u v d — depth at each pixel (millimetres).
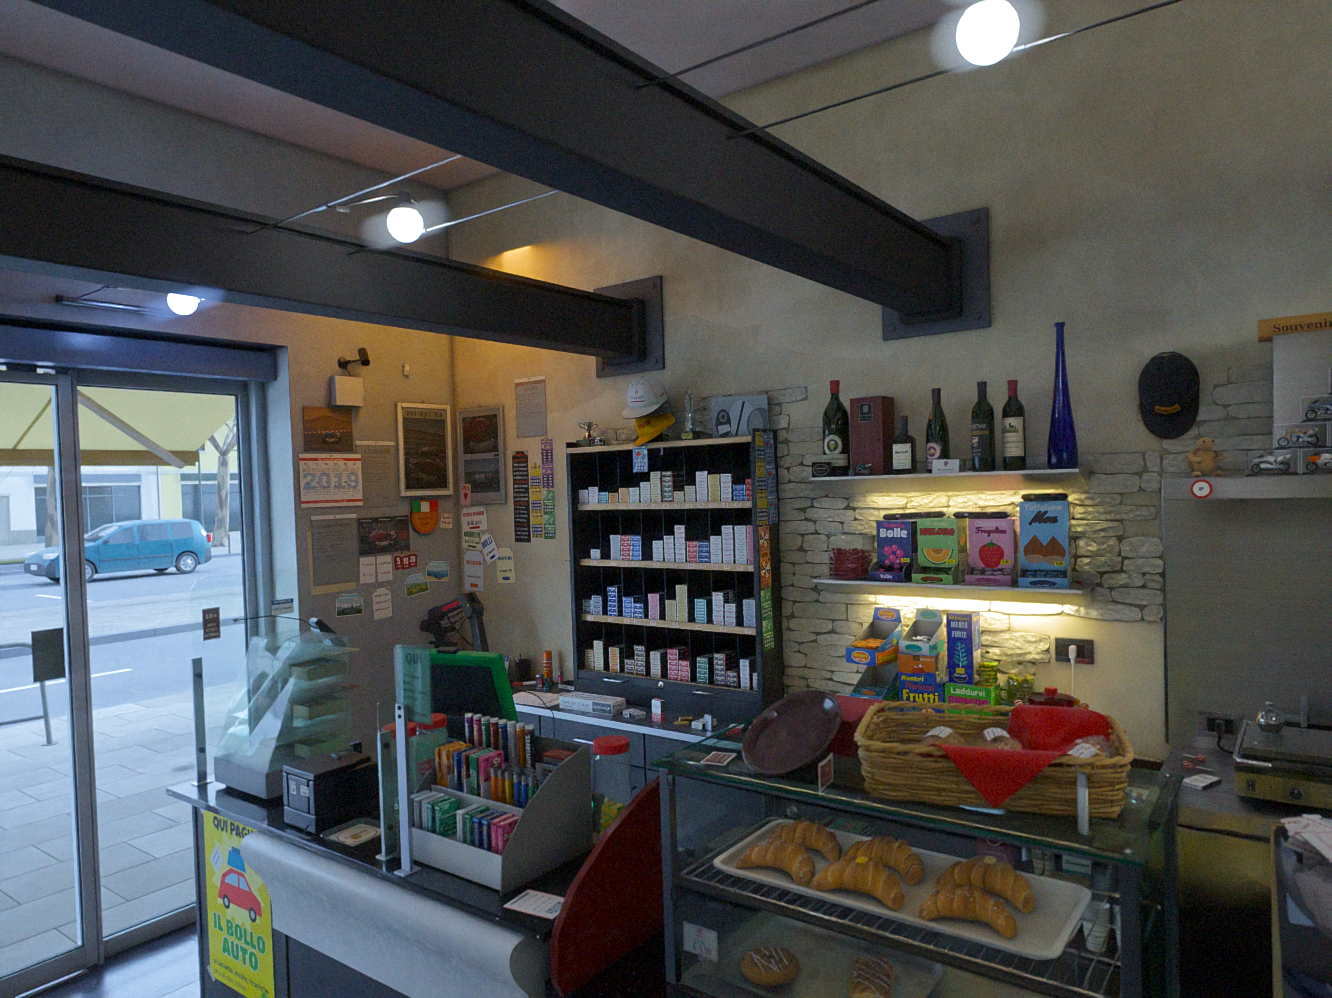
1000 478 2890
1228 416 2656
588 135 1563
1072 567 2924
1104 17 2816
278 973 2275
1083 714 1404
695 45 3231
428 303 3014
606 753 1832
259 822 2176
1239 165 2618
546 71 1480
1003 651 3063
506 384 4496
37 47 3096
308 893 2014
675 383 3868
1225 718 2681
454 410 4740
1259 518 2617
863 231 2495
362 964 1987
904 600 3277
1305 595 2558
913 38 3184
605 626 4015
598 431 4133
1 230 2042
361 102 1310
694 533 3758
